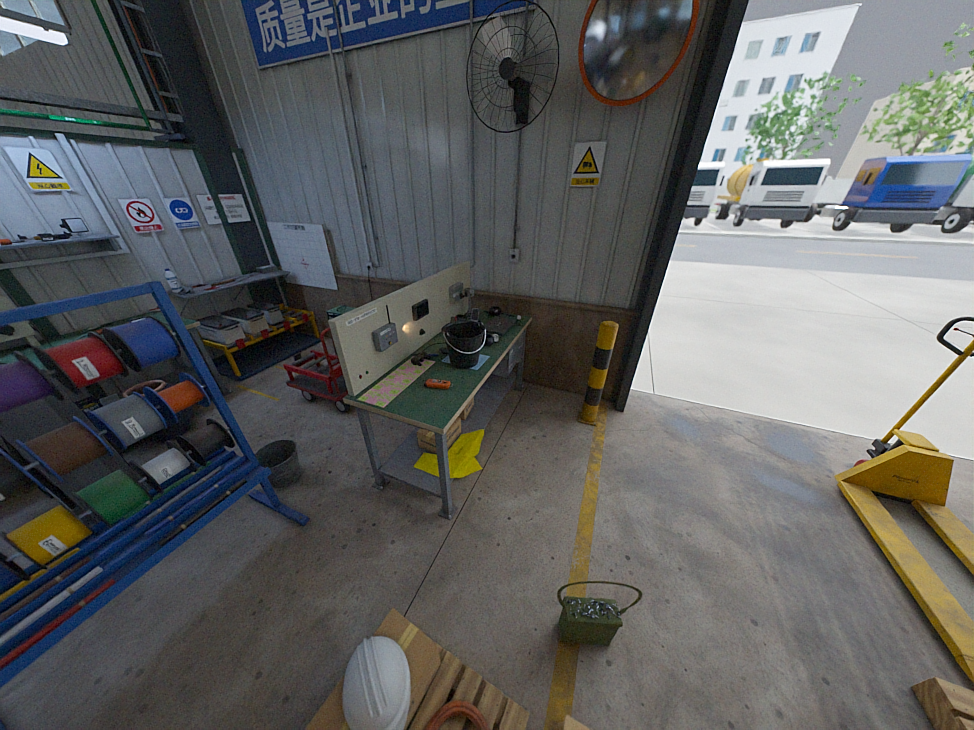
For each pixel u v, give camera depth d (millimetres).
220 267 3754
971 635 1466
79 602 1215
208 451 1615
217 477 1746
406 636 1277
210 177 3483
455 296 2761
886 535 1886
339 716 1085
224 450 1953
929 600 1590
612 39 1836
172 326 1424
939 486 2018
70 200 2647
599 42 1873
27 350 2471
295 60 2925
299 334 4738
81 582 1282
